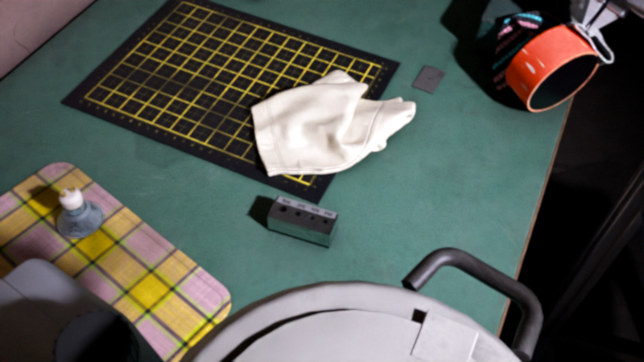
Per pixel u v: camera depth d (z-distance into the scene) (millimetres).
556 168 1806
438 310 284
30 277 395
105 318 326
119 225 675
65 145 747
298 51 865
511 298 307
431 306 285
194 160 739
